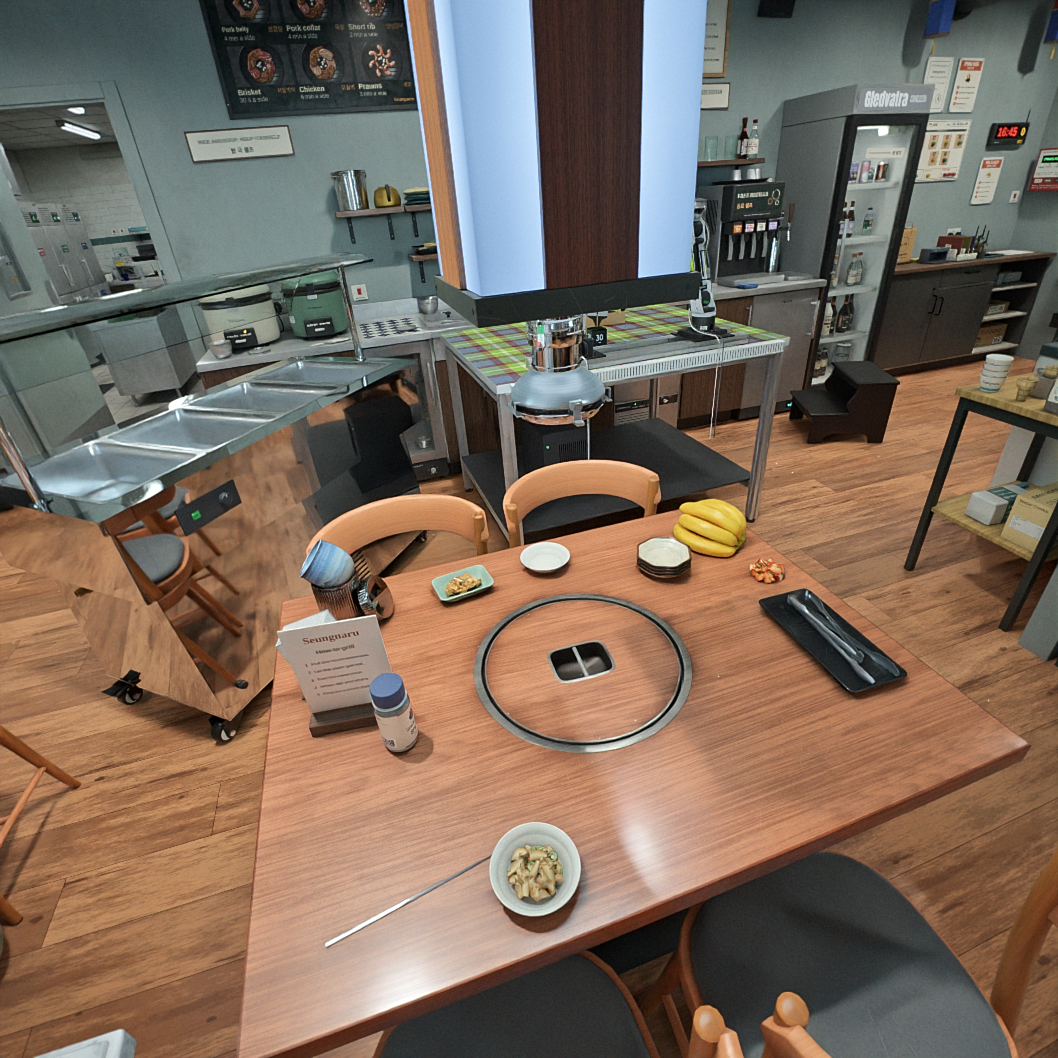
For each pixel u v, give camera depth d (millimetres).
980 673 1844
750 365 3719
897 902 887
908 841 1397
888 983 794
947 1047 726
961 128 4031
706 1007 546
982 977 1140
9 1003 1215
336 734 919
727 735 864
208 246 3027
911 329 4304
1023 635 1919
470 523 1515
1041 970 1138
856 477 3100
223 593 1723
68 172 8057
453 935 651
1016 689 1775
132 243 8705
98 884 1443
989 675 1834
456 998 620
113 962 1281
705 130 3521
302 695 999
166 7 2527
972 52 3791
